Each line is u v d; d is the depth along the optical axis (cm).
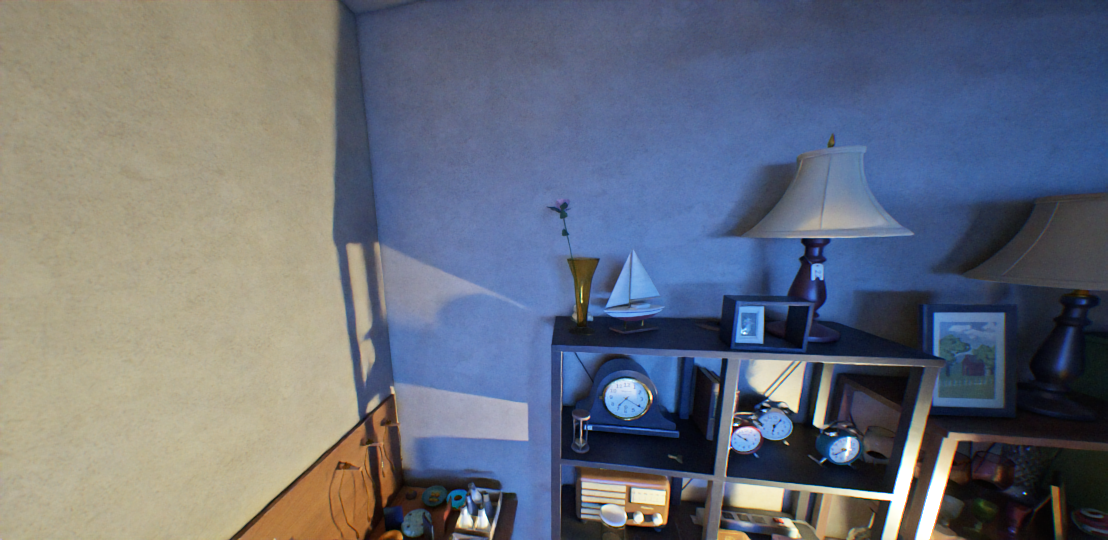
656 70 104.4
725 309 90.4
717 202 108.6
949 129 93.4
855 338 91.3
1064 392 83.4
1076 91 86.8
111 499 56.8
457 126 120.1
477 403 142.4
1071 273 74.1
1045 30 85.6
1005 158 92.3
